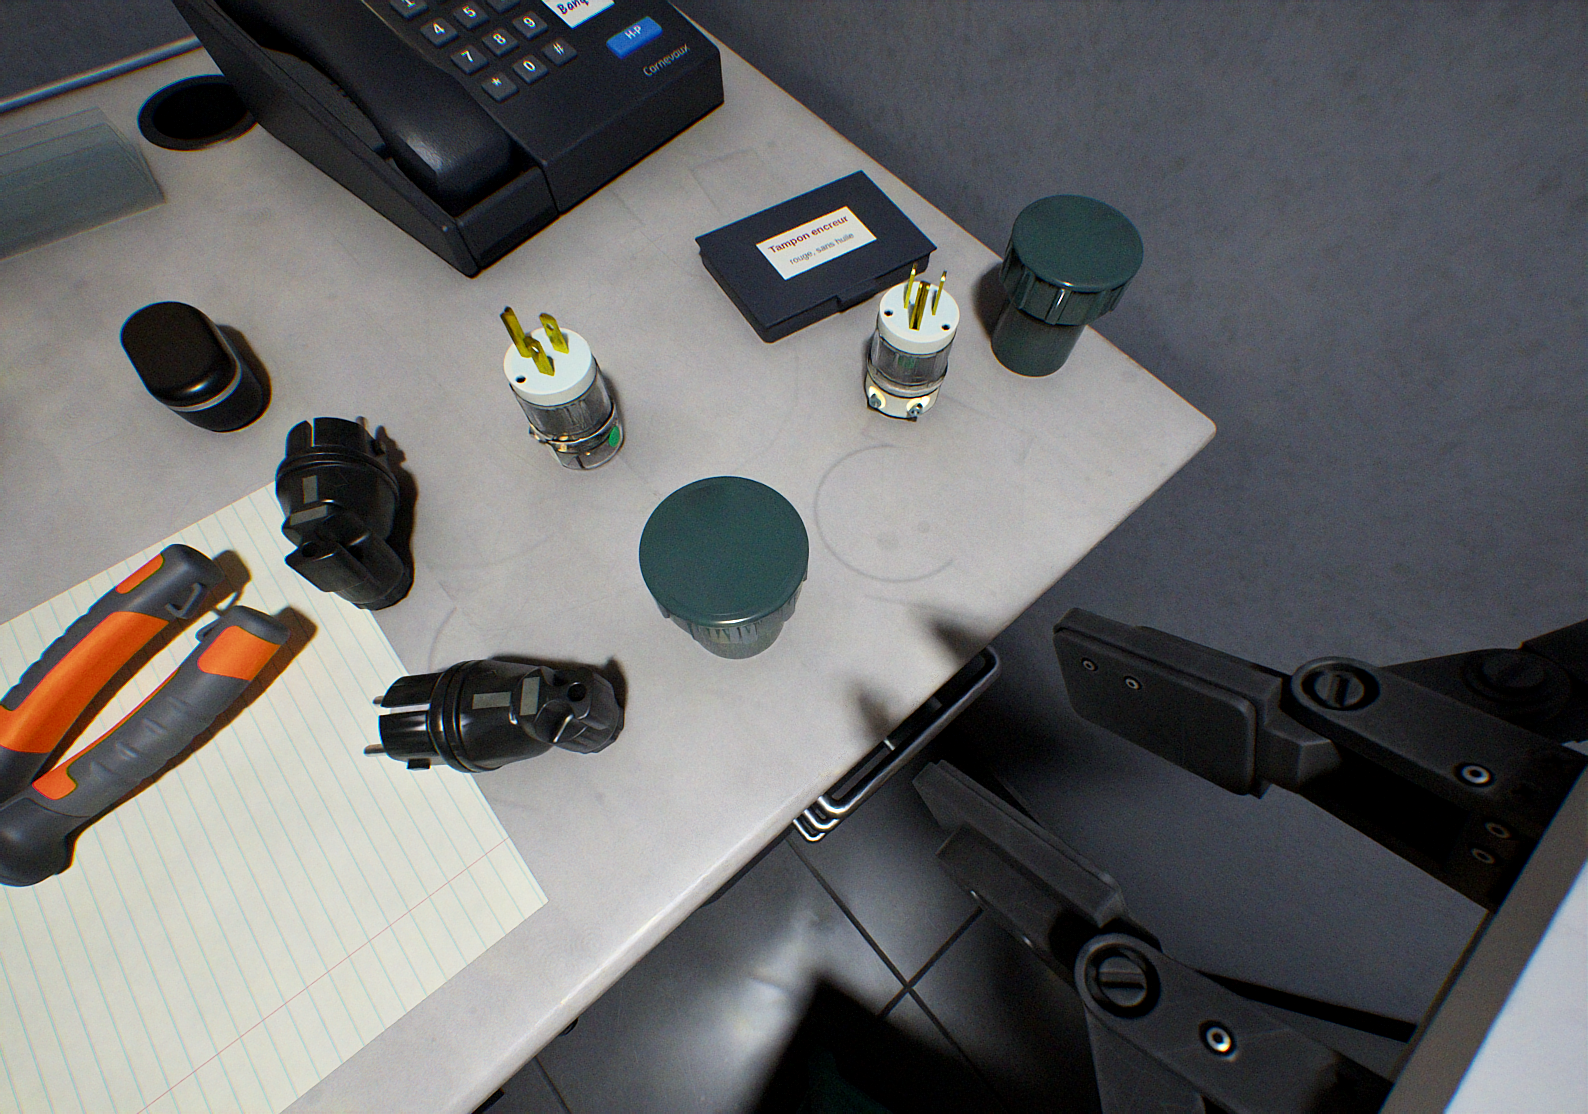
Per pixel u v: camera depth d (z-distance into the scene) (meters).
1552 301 0.219
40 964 0.215
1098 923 0.088
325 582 0.234
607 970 0.222
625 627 0.268
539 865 0.232
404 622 0.265
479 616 0.267
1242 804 0.525
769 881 0.930
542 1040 0.216
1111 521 0.298
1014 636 0.644
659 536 0.214
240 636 0.230
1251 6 0.231
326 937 0.221
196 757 0.242
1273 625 0.391
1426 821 0.097
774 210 0.342
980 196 0.365
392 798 0.239
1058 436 0.313
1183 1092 0.077
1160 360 0.342
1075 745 0.688
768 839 0.244
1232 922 0.661
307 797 0.238
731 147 0.382
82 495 0.281
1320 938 0.557
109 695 0.249
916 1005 0.879
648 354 0.322
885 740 0.653
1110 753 0.641
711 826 0.240
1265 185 0.260
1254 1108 0.070
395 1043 0.211
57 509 0.278
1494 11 0.191
